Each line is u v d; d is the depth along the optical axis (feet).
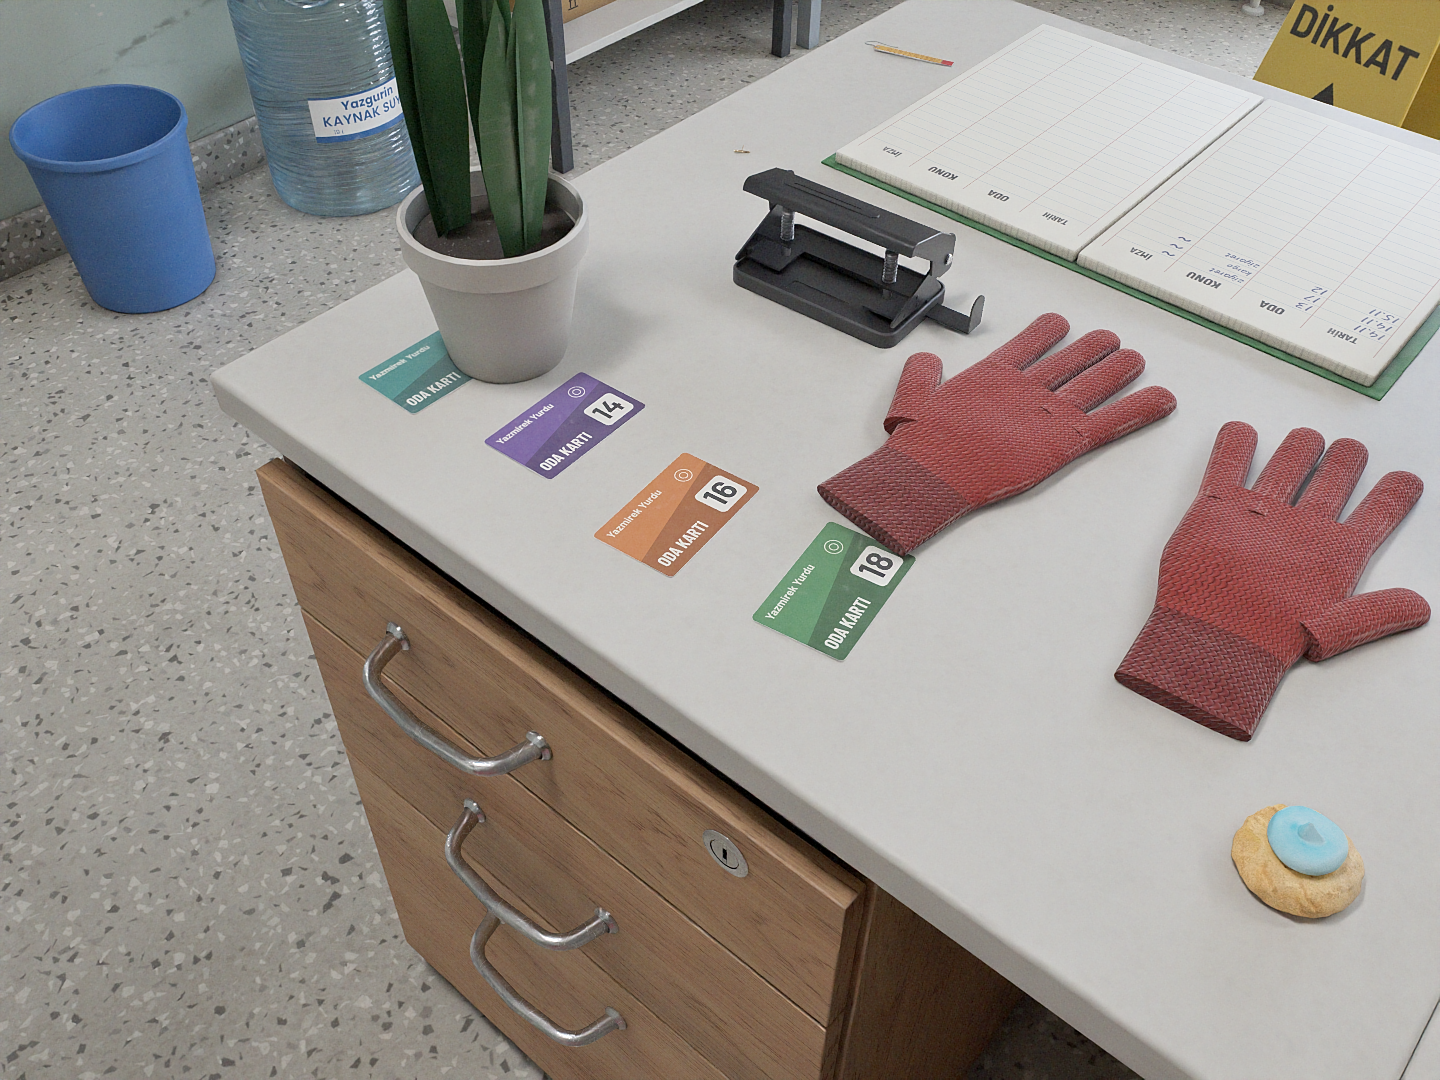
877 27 3.826
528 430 2.531
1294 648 2.125
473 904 3.454
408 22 2.215
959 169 3.181
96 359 6.651
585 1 7.886
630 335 2.756
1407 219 3.045
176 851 4.668
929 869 1.871
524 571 2.272
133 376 6.559
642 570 2.277
